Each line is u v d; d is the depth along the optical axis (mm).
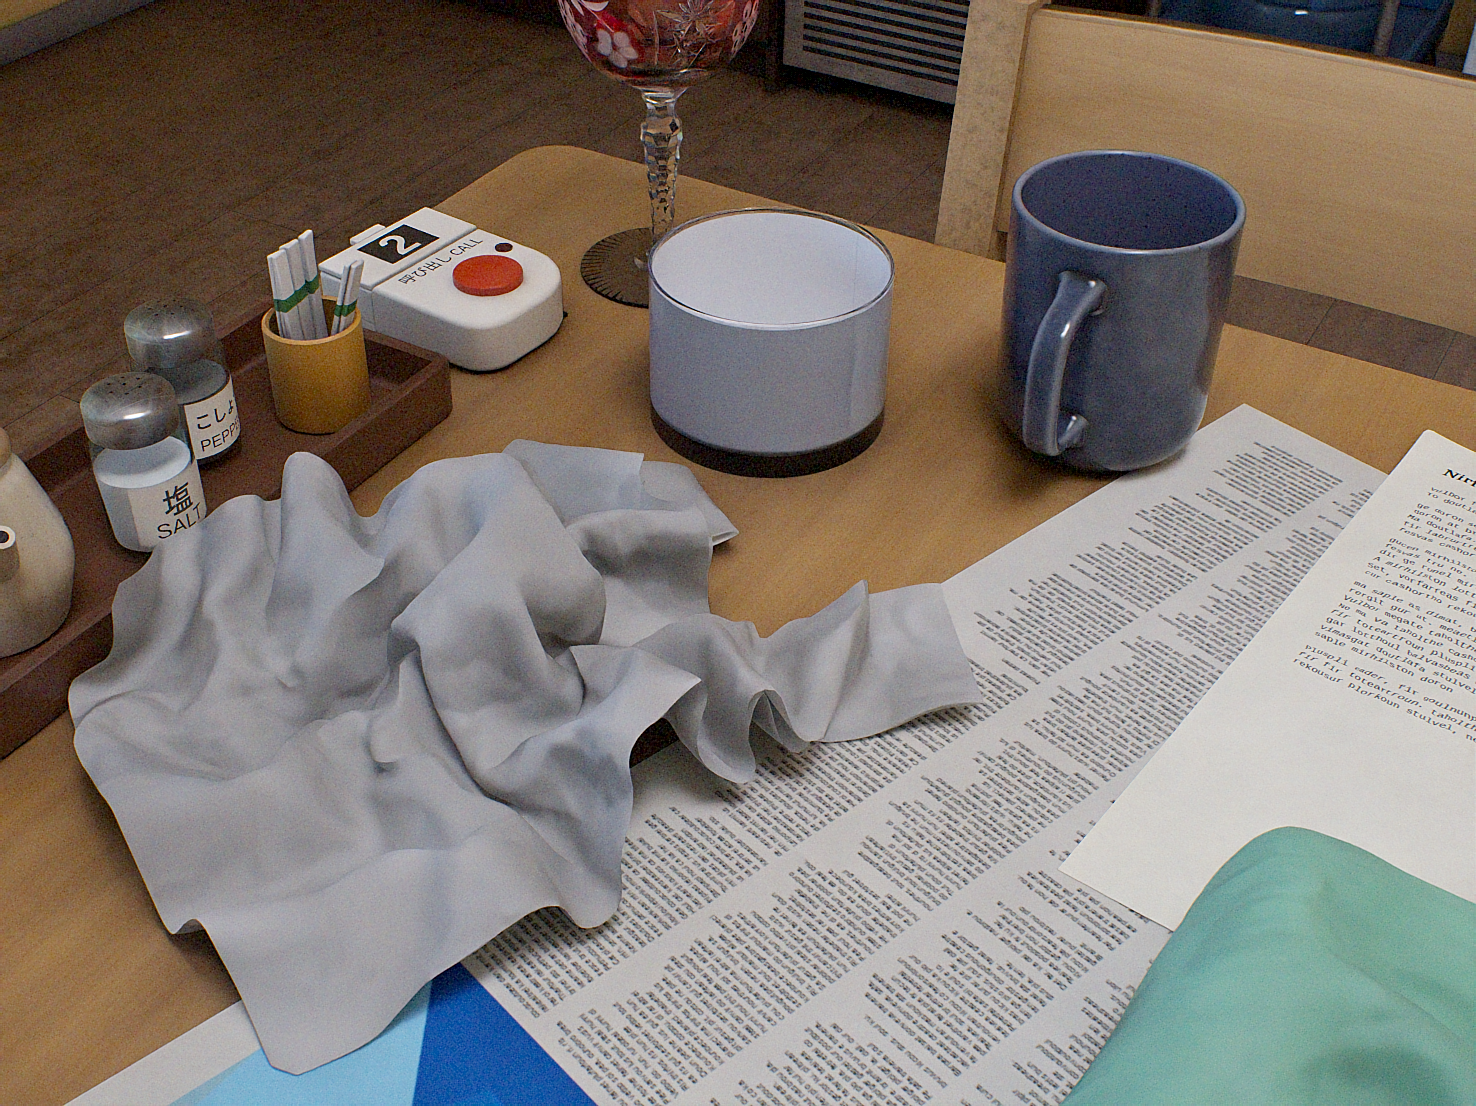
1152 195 697
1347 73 836
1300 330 2202
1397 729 585
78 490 675
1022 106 902
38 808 553
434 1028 488
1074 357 659
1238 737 581
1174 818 552
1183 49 863
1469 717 590
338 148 2584
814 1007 495
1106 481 696
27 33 2828
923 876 533
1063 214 703
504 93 2743
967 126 911
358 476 685
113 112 2675
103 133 2616
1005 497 687
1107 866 536
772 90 2747
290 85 2759
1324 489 693
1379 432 725
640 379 752
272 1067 478
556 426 723
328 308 709
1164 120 881
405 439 704
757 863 537
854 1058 482
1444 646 618
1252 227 887
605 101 2723
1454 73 827
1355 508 683
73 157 2552
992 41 886
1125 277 633
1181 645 618
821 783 564
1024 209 653
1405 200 847
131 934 514
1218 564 655
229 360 735
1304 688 600
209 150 2575
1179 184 689
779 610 632
